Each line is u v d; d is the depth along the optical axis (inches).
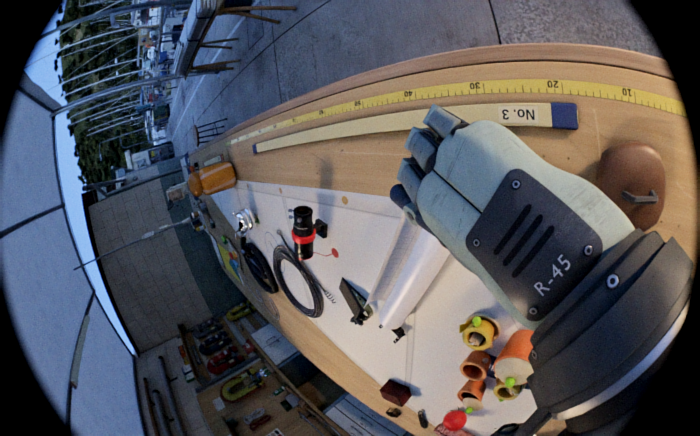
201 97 148.00
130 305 99.58
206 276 138.80
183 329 124.35
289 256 29.53
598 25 12.60
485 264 2.81
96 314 72.89
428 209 3.80
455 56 9.42
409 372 20.62
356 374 30.00
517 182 2.41
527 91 7.66
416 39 36.88
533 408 10.60
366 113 14.67
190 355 104.68
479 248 2.89
